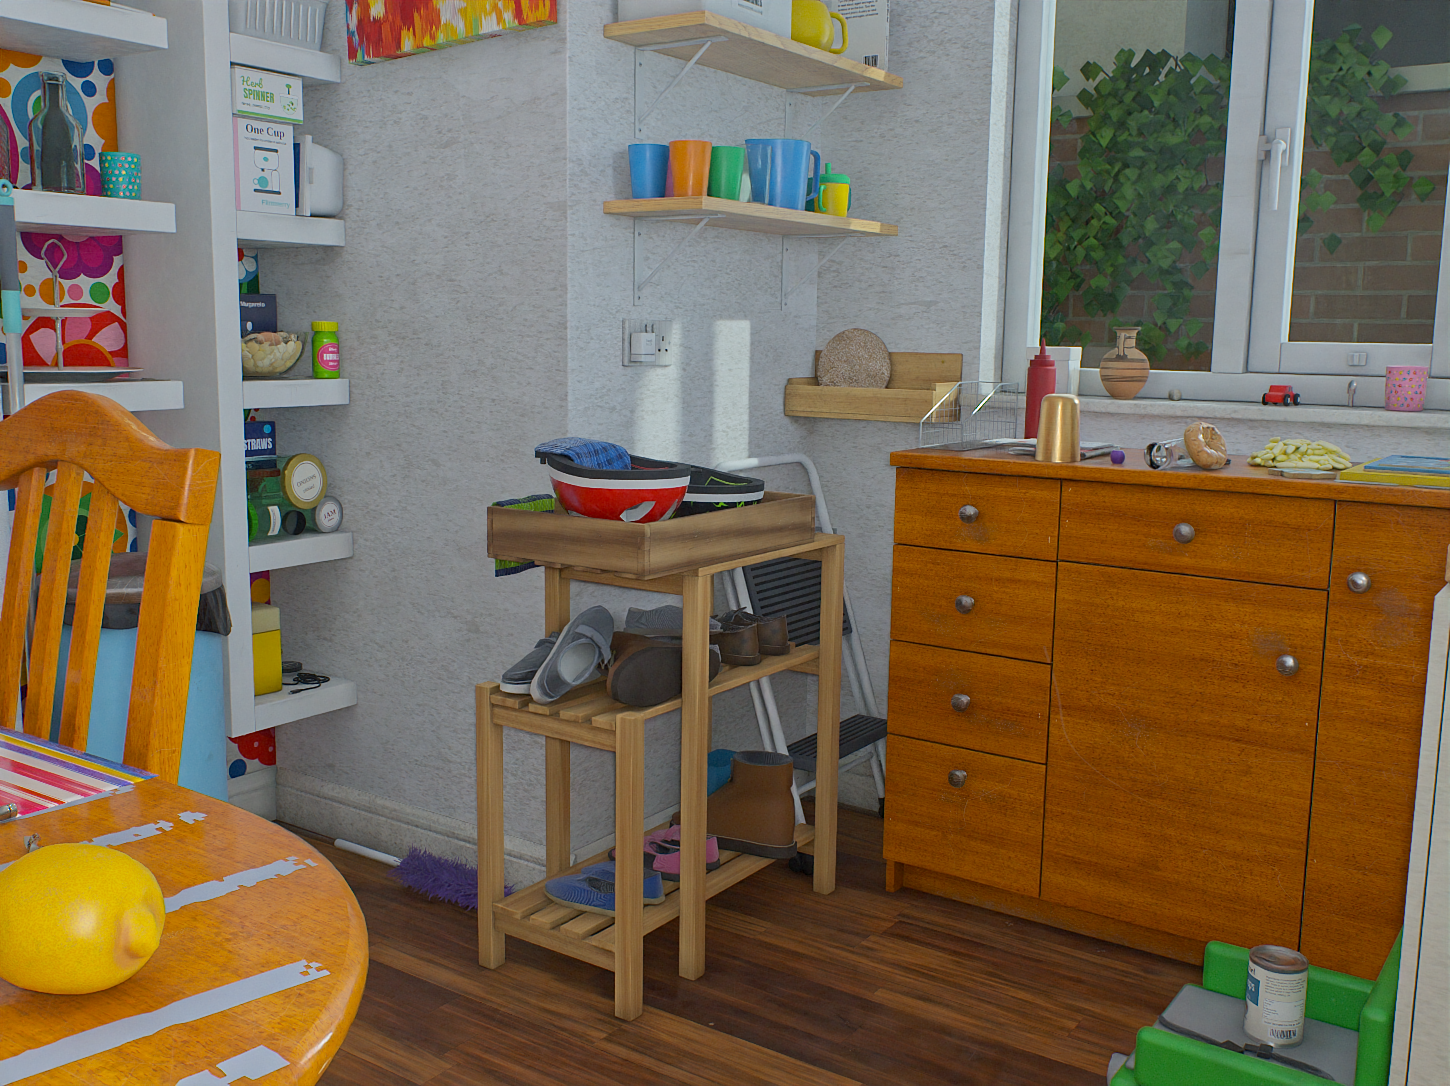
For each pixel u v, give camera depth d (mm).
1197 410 2596
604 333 2483
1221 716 2250
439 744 2713
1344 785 2154
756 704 2774
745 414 2885
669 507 2151
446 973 2310
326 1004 679
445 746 2704
